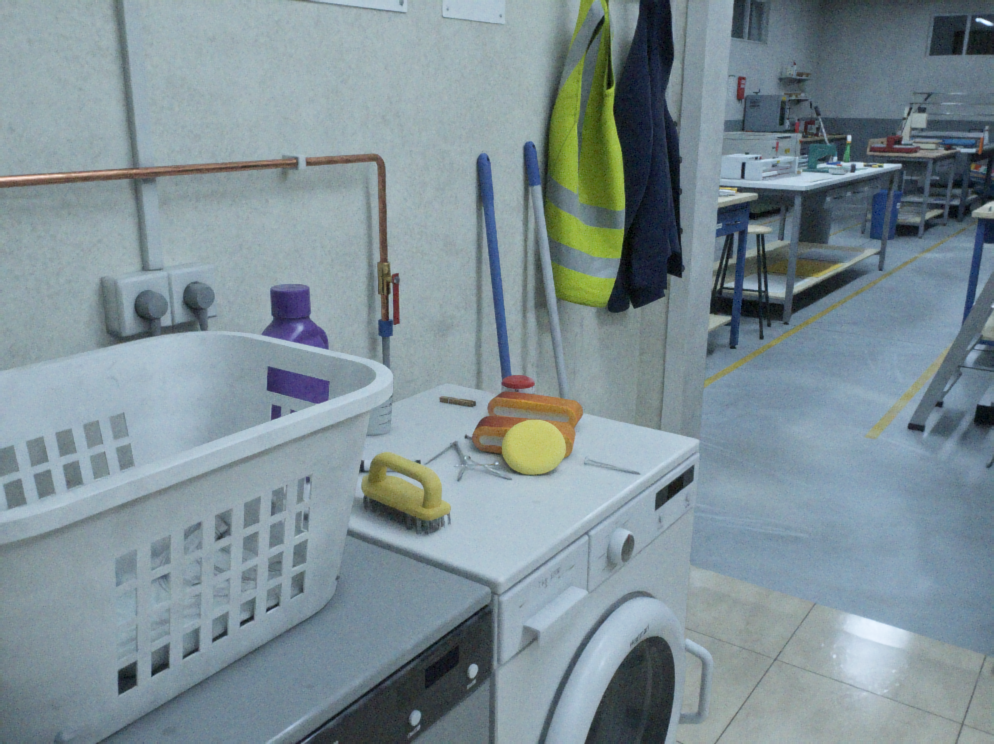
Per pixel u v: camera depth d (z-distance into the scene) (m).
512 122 2.026
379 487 1.280
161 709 0.870
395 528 1.239
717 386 4.733
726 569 2.889
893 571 2.889
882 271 7.995
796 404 4.467
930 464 3.746
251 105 1.443
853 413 4.348
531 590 1.172
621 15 2.334
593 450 1.522
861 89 14.776
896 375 4.960
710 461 3.751
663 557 1.538
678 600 1.633
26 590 0.714
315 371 1.110
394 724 0.975
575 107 2.053
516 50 1.992
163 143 1.328
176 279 1.336
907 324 6.100
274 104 1.480
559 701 1.287
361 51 1.617
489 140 1.968
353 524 1.249
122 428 1.353
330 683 0.911
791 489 3.490
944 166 10.261
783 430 4.113
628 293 2.461
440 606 1.051
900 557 2.978
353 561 1.150
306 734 0.864
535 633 1.201
